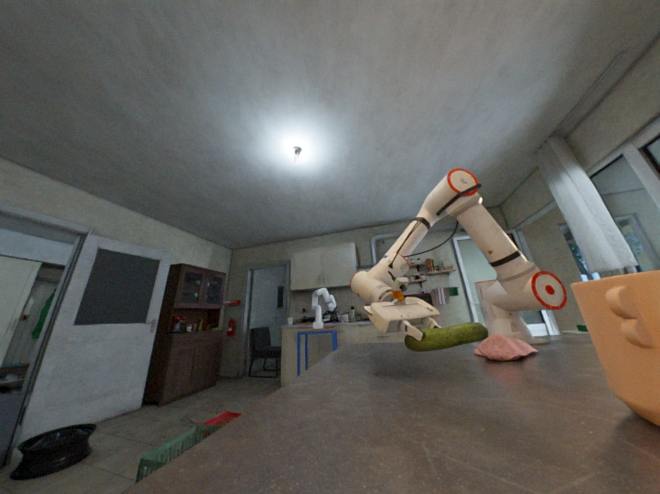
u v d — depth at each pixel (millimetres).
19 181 1785
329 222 3421
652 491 115
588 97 1457
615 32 1080
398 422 241
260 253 4194
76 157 1784
